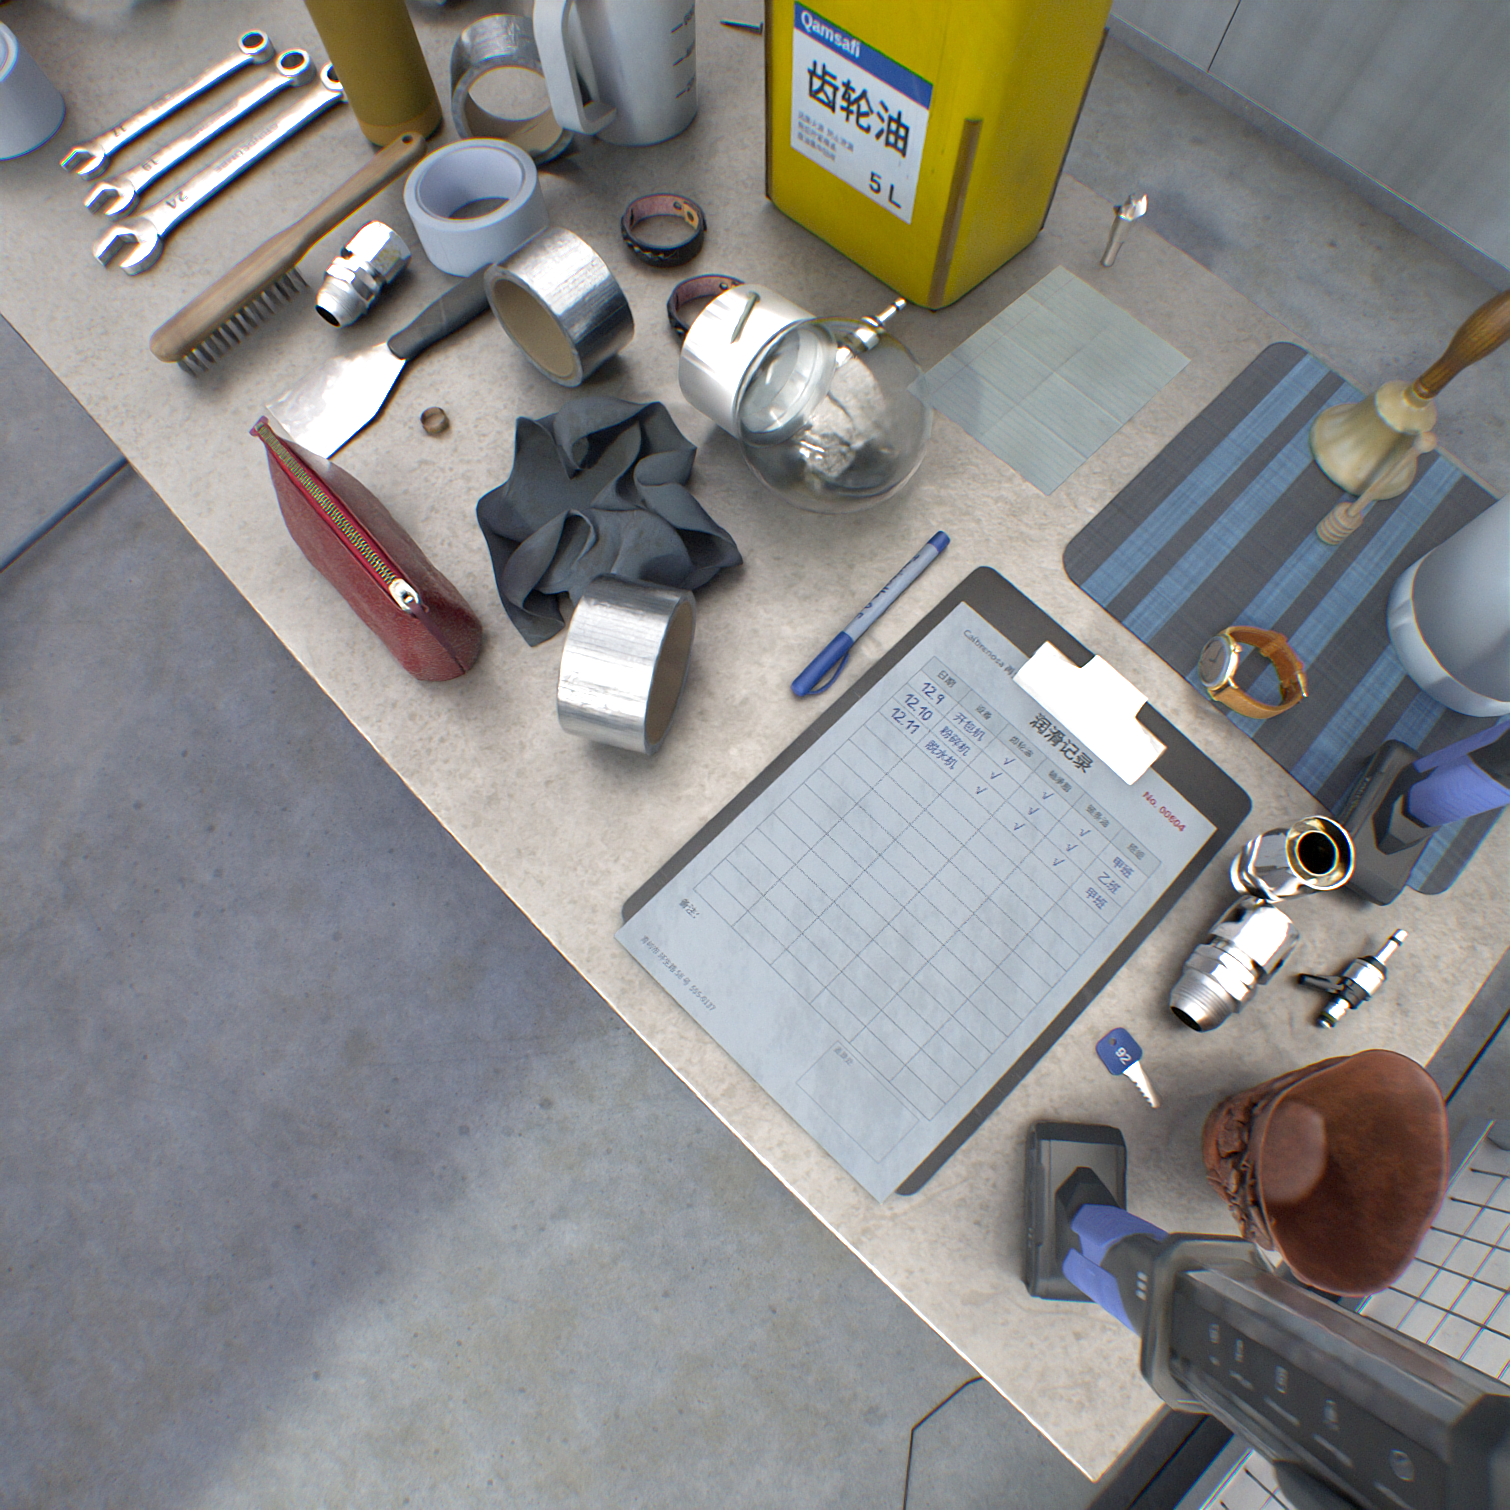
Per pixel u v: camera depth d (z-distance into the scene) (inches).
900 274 24.32
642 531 21.49
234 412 24.43
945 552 22.94
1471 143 61.59
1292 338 24.86
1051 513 23.23
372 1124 50.98
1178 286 25.34
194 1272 48.68
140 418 24.47
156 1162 50.30
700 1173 50.28
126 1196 49.77
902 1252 18.69
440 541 23.17
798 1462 46.07
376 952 53.61
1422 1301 38.78
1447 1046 51.38
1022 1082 19.59
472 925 54.01
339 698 22.06
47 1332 47.75
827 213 24.49
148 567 60.72
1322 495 23.36
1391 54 61.32
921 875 20.66
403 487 23.63
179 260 26.06
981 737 21.50
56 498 62.45
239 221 26.44
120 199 26.43
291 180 26.87
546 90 27.75
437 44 28.49
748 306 20.43
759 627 22.43
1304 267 67.15
